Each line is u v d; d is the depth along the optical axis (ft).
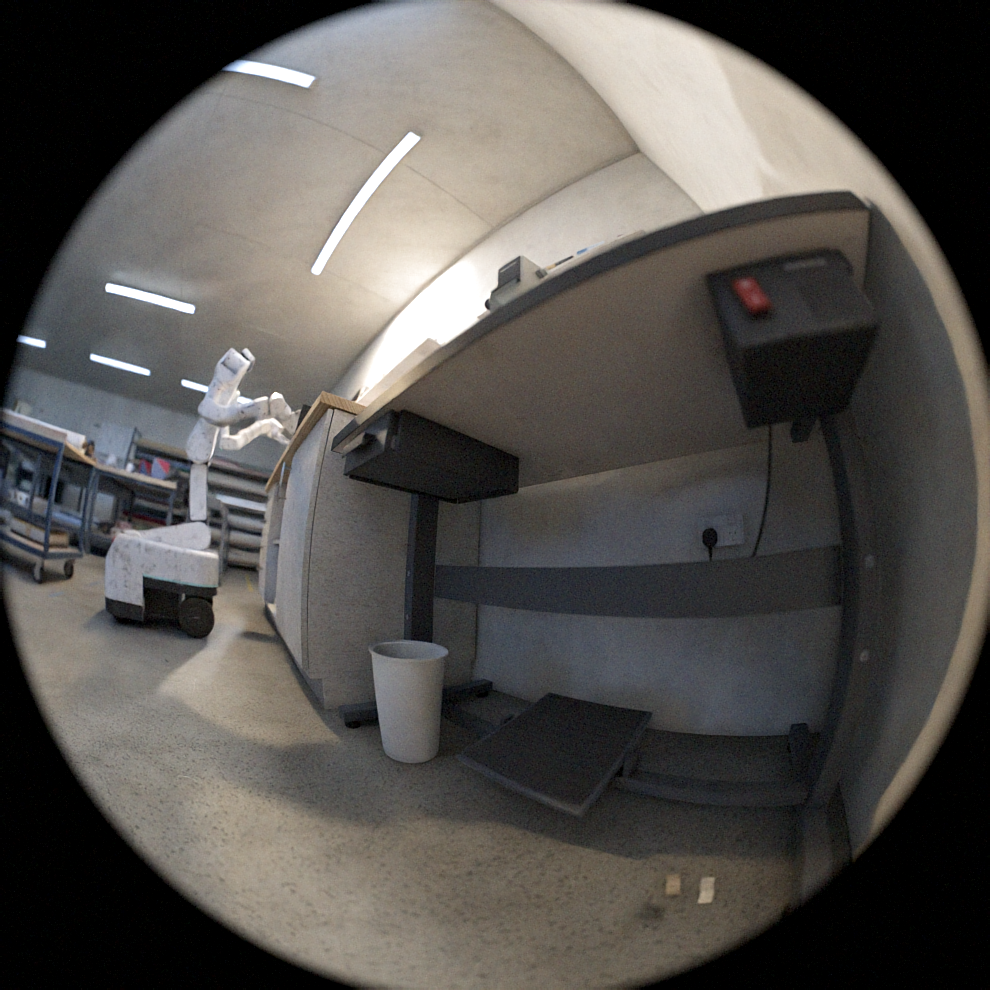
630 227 3.048
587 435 2.126
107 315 3.337
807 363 0.586
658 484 2.516
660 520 2.448
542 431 2.110
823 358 0.532
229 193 2.732
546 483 3.374
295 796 0.903
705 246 0.612
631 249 0.755
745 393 0.850
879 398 0.593
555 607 1.913
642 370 1.342
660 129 1.355
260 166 2.482
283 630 2.822
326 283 6.739
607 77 1.016
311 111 1.694
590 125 2.654
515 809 1.165
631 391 1.535
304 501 2.592
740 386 0.908
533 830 0.971
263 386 11.502
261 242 4.621
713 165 1.064
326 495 2.549
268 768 1.042
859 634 0.548
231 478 14.386
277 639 3.820
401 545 3.071
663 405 1.627
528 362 1.380
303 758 1.299
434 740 1.728
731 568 1.240
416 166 3.745
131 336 5.157
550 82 1.786
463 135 3.092
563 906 0.423
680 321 0.977
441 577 2.751
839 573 0.808
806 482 1.581
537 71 1.557
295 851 0.507
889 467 0.608
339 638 2.410
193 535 3.099
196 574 2.761
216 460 13.326
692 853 0.544
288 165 2.804
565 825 0.993
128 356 6.030
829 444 0.882
